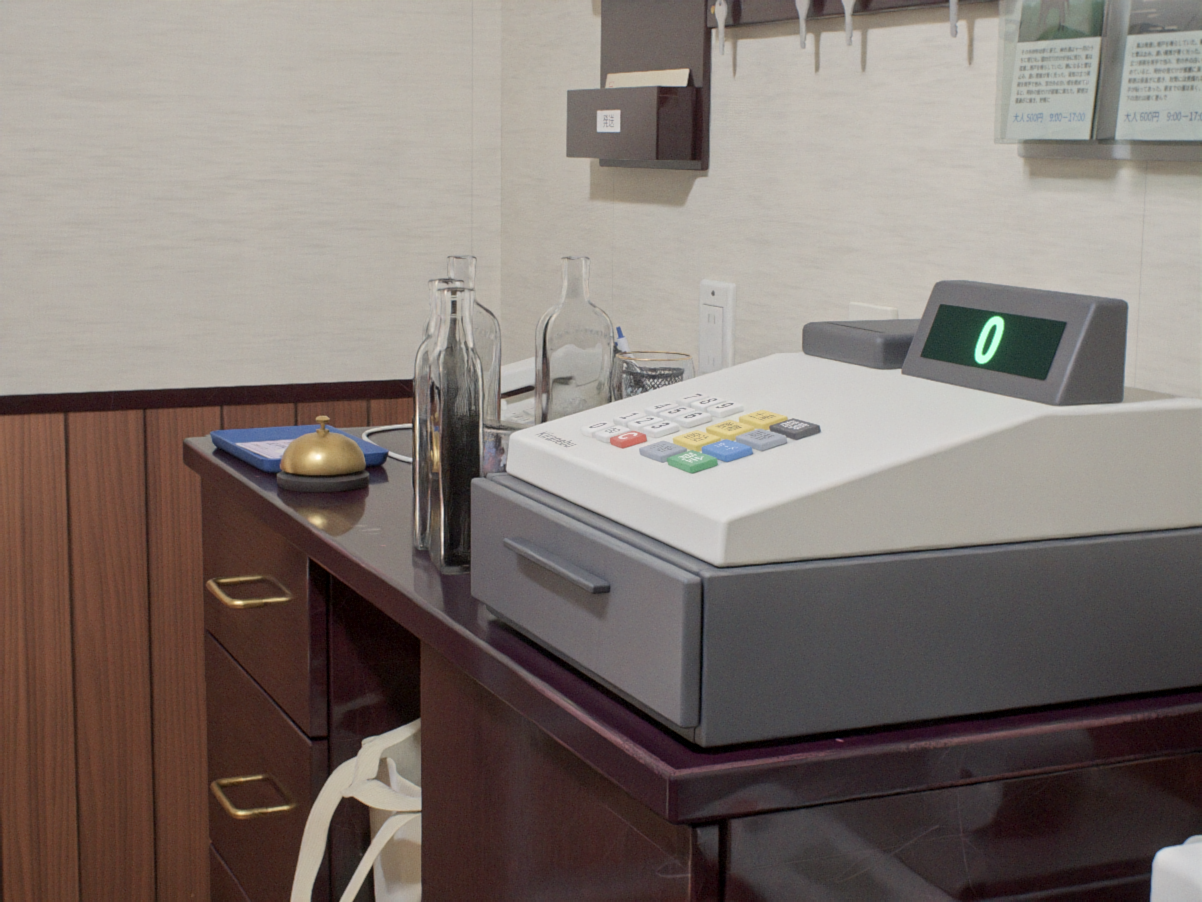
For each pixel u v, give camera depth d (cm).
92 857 244.9
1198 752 114.2
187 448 206.3
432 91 248.2
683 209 205.0
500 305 256.1
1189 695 115.0
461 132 250.5
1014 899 110.3
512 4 246.7
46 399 234.2
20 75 227.8
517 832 125.8
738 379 131.5
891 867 106.5
